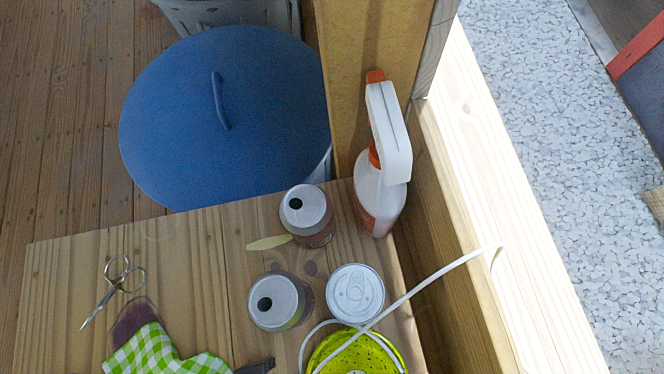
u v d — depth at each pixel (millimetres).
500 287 440
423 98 381
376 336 428
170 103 841
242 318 476
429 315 469
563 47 1721
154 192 784
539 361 410
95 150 1609
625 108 1596
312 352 458
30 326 482
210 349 464
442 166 340
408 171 292
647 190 1458
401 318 469
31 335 478
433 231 392
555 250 454
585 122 1575
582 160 1514
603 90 1634
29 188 1554
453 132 519
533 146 1543
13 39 1863
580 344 415
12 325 1352
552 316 426
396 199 376
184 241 516
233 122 810
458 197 328
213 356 448
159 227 525
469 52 569
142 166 802
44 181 1563
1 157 1613
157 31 1847
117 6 1921
